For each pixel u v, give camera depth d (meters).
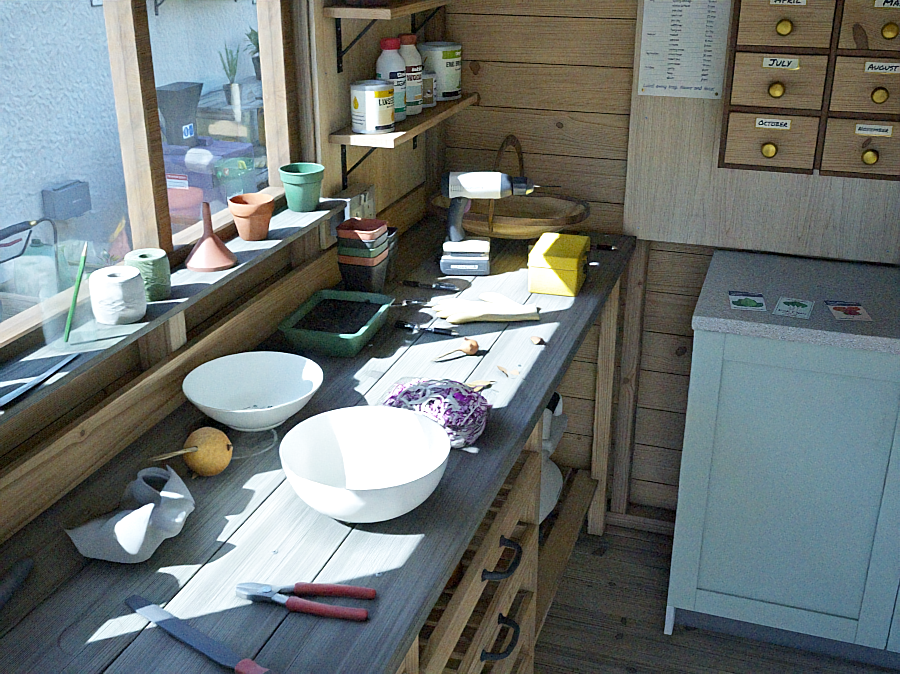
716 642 2.541
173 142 4.264
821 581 2.362
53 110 4.042
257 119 5.445
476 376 1.867
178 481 1.429
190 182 4.166
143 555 1.315
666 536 2.966
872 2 2.055
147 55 1.633
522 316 2.108
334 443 1.542
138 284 1.533
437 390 1.664
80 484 1.524
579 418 3.004
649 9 2.440
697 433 2.318
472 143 2.799
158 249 1.646
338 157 2.254
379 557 1.352
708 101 2.474
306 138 2.156
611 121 2.652
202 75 5.005
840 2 2.077
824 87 2.215
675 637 2.559
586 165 2.717
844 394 2.181
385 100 2.169
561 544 2.611
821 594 2.374
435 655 1.423
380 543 1.382
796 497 2.305
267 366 1.793
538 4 2.603
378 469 1.535
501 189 2.292
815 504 2.296
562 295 2.245
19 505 1.405
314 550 1.367
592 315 2.162
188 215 4.228
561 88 2.663
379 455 1.548
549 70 2.656
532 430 1.739
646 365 2.872
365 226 2.224
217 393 1.743
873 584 2.313
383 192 2.528
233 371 1.779
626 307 2.753
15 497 1.396
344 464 1.535
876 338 2.085
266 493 1.499
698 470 2.351
